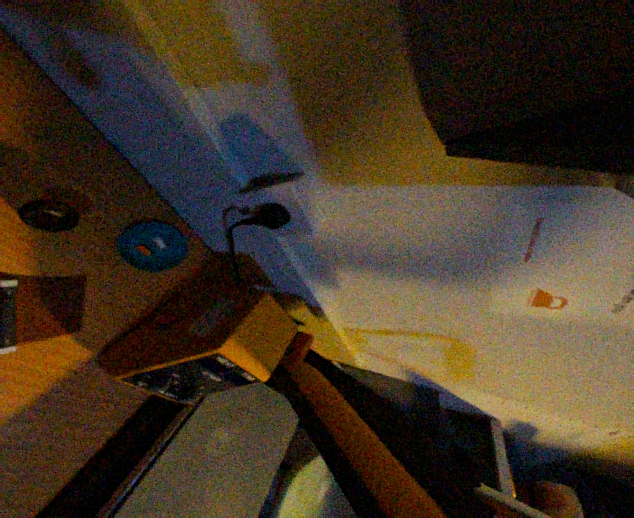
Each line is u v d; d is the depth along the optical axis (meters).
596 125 0.099
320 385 0.314
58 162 0.300
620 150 0.076
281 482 0.592
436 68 0.153
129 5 0.180
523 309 0.280
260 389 0.456
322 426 0.263
